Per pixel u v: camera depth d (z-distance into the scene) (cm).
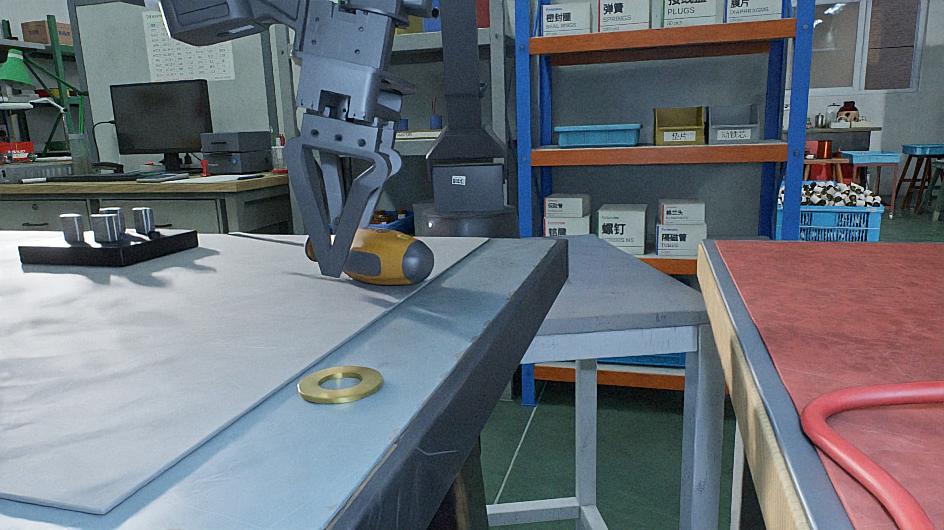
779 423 18.9
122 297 36.1
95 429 19.6
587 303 67.1
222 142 233.2
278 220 237.5
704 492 67.8
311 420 20.2
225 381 23.1
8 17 434.7
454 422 22.5
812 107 707.8
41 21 425.2
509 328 30.9
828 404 18.2
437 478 20.8
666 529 141.3
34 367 25.3
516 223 80.8
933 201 643.6
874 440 17.3
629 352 63.8
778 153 171.0
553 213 197.2
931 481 15.3
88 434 19.3
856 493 14.9
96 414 20.7
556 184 234.1
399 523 17.7
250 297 35.1
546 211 197.9
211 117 268.6
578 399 113.3
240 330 29.1
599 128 185.0
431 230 79.3
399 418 20.1
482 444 182.2
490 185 80.2
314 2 34.2
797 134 168.8
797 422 18.9
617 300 67.8
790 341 25.1
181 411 20.7
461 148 78.4
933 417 18.5
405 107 244.0
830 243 44.1
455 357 25.3
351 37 34.6
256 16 34.4
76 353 26.8
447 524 51.0
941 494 14.7
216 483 16.7
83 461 17.7
